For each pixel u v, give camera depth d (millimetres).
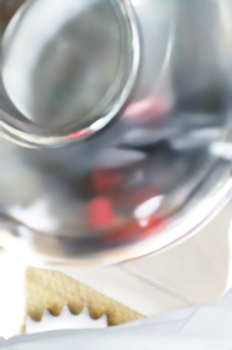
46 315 343
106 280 341
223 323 85
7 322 350
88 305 344
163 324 106
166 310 337
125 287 340
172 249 337
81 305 345
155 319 110
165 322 106
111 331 106
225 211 333
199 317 87
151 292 338
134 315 341
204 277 335
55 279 346
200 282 335
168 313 111
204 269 335
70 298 345
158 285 338
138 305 339
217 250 334
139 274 339
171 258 337
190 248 335
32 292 348
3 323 350
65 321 341
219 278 334
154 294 338
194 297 336
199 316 87
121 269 340
